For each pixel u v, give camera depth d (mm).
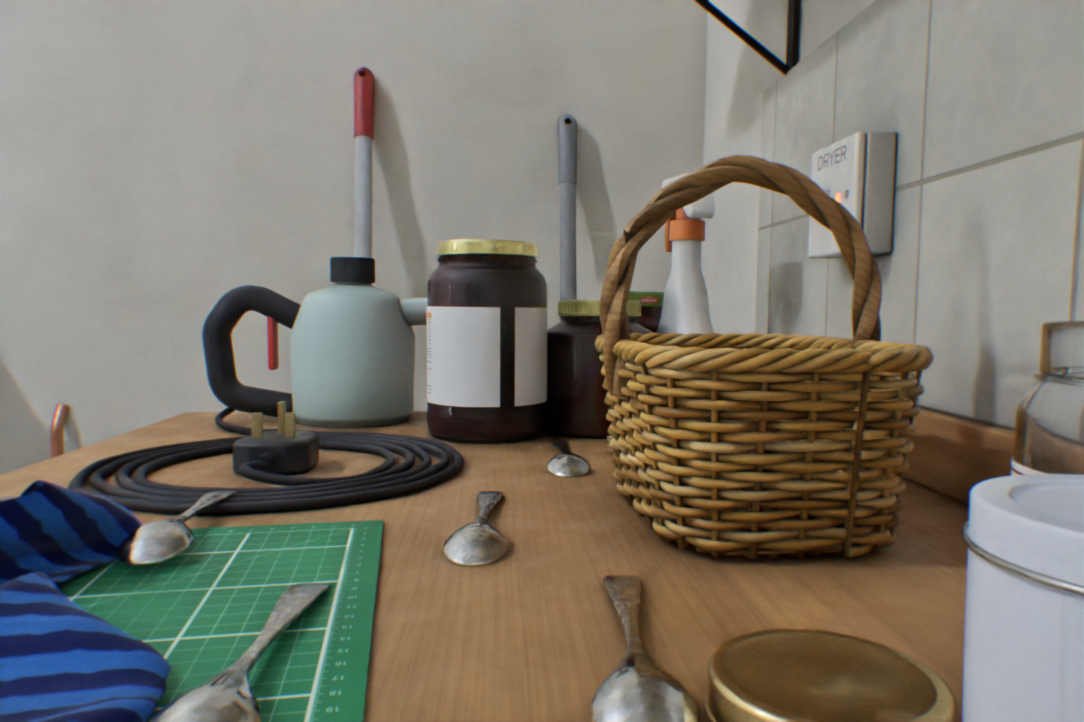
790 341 527
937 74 538
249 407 796
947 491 510
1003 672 182
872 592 341
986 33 486
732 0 1043
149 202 1128
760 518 368
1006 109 465
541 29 1151
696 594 335
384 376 768
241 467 514
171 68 1117
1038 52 440
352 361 753
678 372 366
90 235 1126
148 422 1151
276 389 1161
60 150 1115
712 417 363
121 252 1130
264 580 341
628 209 1179
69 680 240
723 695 226
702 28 1168
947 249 524
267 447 548
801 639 261
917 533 430
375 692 249
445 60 1144
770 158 864
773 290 850
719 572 363
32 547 337
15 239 1119
